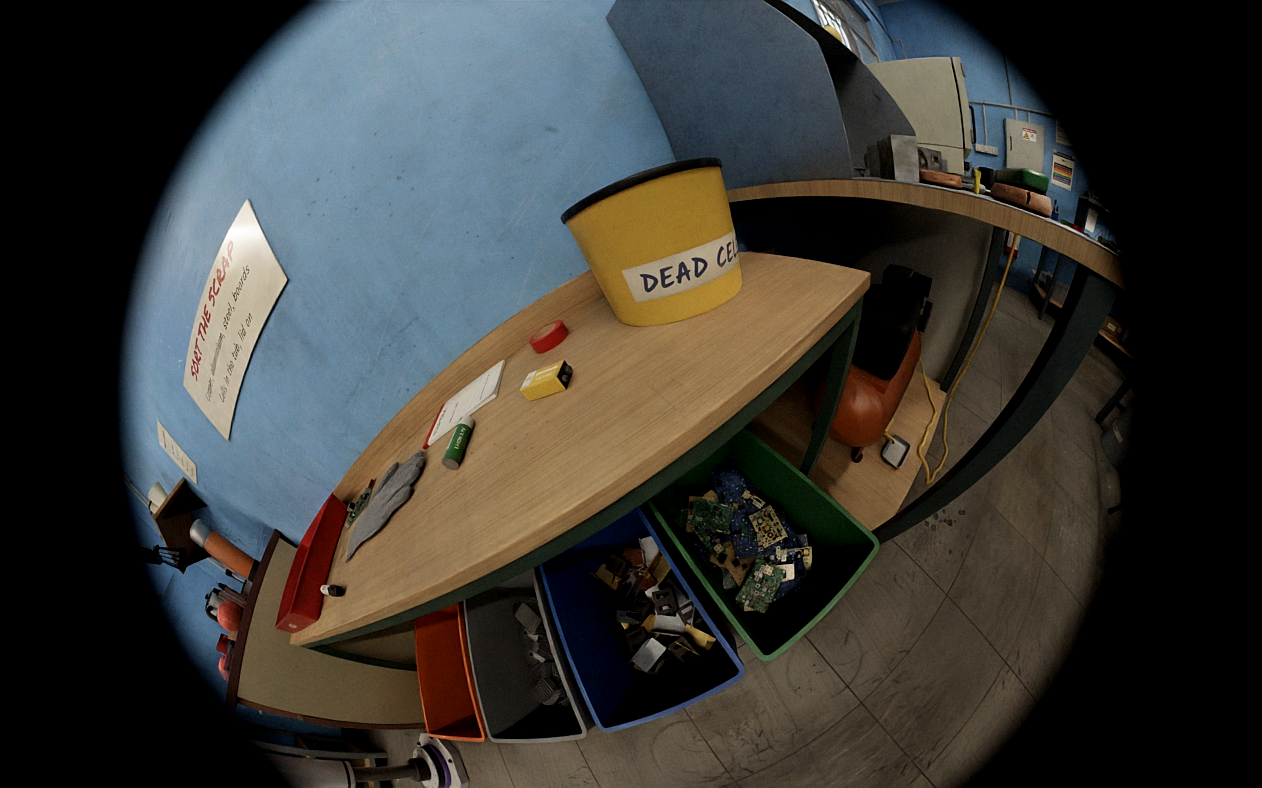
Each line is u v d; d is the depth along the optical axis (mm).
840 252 618
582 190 282
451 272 265
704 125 203
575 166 256
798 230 487
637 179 127
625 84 186
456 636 525
